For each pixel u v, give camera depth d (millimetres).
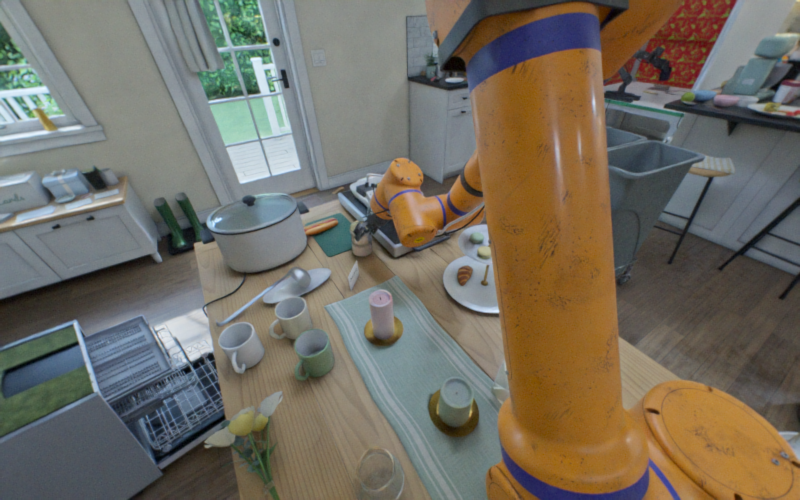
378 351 815
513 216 285
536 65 246
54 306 2005
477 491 575
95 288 2128
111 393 1018
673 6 298
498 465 400
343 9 2459
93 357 1124
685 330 1734
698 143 2225
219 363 800
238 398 726
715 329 1734
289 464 618
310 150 2947
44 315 1946
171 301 2013
